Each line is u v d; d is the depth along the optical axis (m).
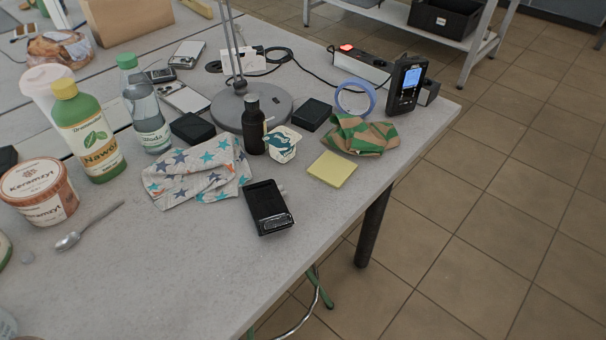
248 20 1.209
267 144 0.755
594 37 2.834
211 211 0.648
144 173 0.687
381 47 2.639
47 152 0.750
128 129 0.805
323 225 0.629
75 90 0.573
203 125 0.779
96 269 0.564
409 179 1.719
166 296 0.536
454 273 1.377
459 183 1.704
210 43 1.092
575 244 1.472
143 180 0.686
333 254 1.431
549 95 2.237
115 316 0.513
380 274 1.372
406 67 0.743
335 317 1.256
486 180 1.720
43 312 0.515
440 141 1.914
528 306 1.287
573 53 2.634
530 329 1.229
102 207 0.651
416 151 0.765
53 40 0.938
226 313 0.519
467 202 1.624
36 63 0.936
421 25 2.421
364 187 0.692
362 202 0.666
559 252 1.445
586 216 1.574
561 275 1.373
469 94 2.228
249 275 0.562
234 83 0.842
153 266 0.570
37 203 0.568
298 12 3.058
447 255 1.432
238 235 0.613
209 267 0.570
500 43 2.455
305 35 2.757
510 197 1.647
